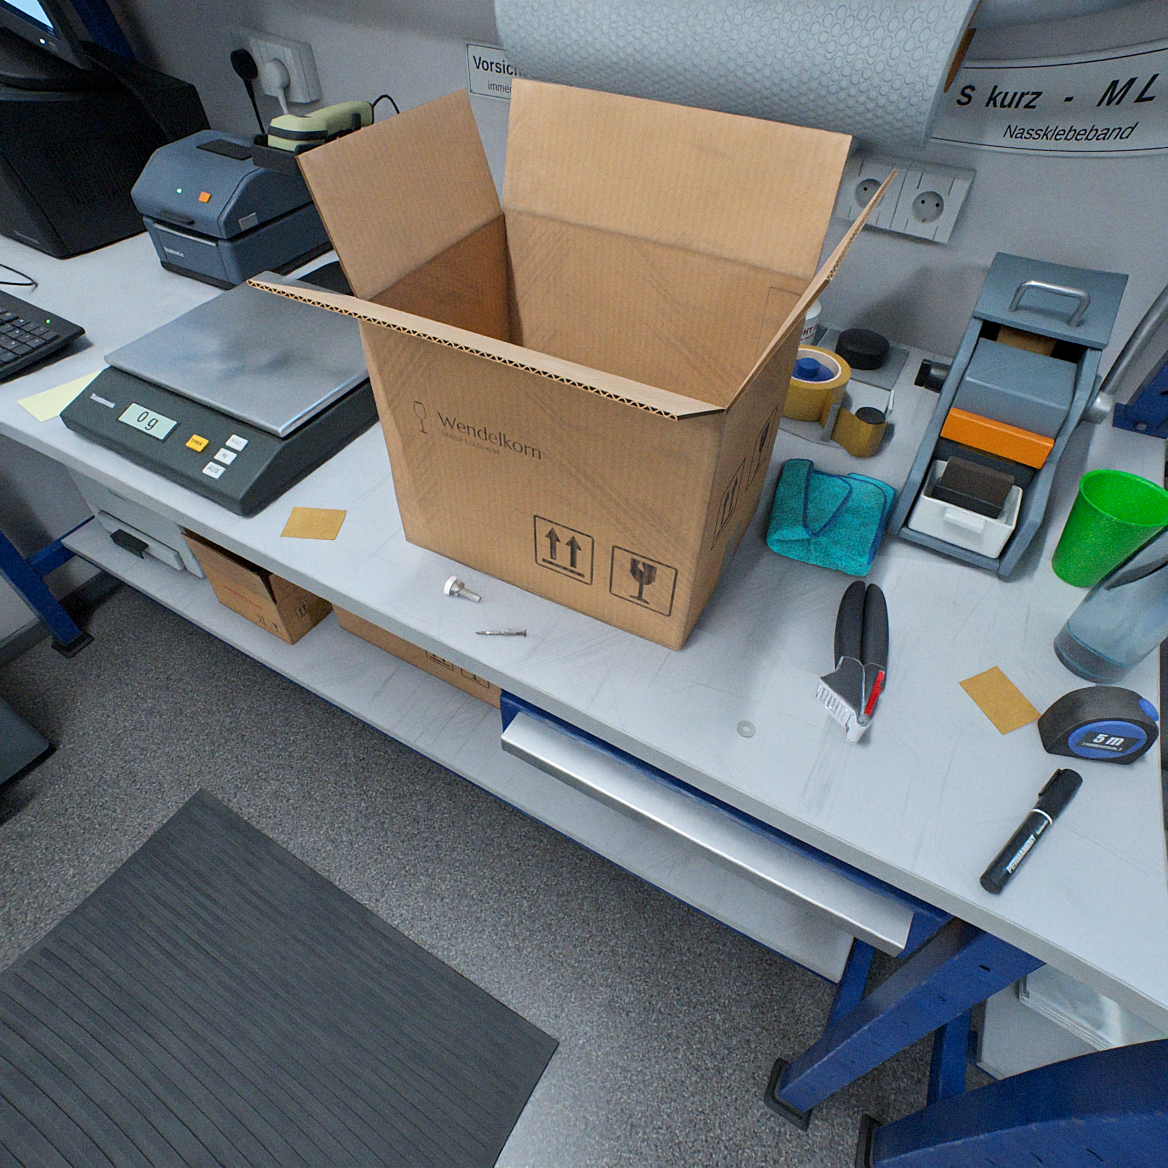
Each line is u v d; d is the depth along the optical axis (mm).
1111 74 849
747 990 1312
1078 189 908
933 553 795
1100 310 767
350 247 585
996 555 754
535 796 1260
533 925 1384
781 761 621
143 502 856
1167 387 926
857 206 992
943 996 697
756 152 611
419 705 1379
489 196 715
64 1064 1233
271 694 1719
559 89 657
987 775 614
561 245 731
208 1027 1249
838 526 784
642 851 1199
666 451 545
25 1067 1238
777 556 786
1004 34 864
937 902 562
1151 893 553
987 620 731
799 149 596
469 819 1523
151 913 1371
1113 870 562
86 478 1552
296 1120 1168
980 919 548
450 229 676
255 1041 1236
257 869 1434
